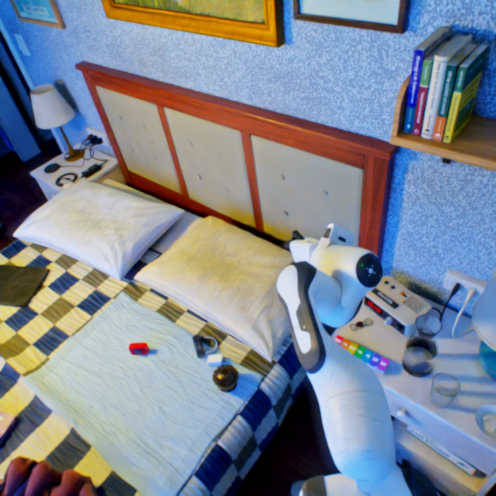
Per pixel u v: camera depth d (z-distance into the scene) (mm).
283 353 1475
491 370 1262
